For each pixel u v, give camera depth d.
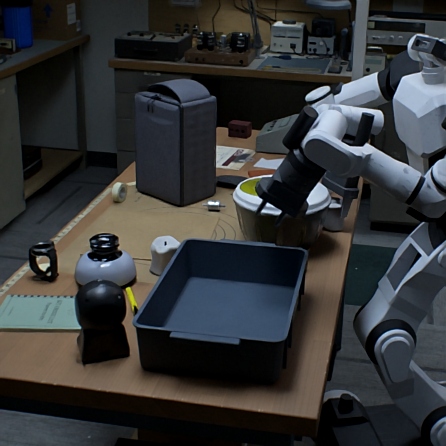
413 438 2.430
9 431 2.659
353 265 3.941
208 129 2.277
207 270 1.846
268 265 1.821
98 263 1.778
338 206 2.128
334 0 4.162
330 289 1.837
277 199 1.705
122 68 4.236
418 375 2.231
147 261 1.941
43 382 1.456
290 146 1.639
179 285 1.770
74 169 5.144
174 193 2.265
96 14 4.885
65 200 4.631
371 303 2.220
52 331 1.619
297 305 1.707
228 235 2.105
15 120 4.096
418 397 2.256
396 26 3.999
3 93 3.947
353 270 3.888
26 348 1.559
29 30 4.388
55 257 1.813
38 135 5.217
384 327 2.134
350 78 4.024
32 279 1.832
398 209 4.234
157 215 2.206
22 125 5.213
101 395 1.443
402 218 4.247
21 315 1.661
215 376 1.480
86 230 2.104
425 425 2.279
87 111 5.104
